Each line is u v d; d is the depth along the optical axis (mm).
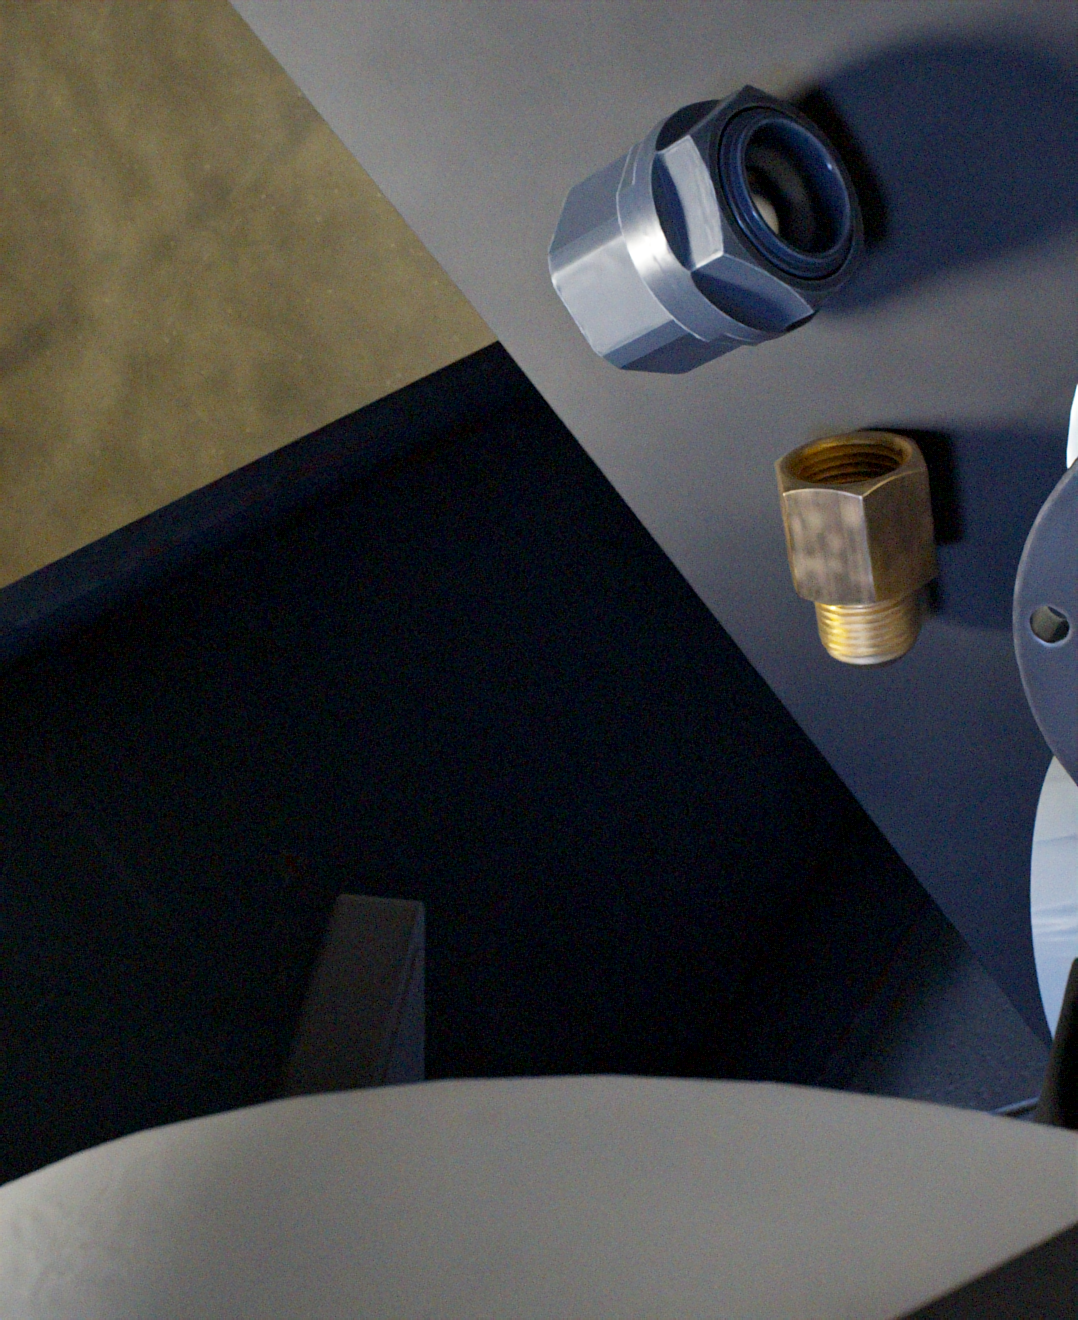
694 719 866
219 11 1623
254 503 623
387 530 792
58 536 2048
